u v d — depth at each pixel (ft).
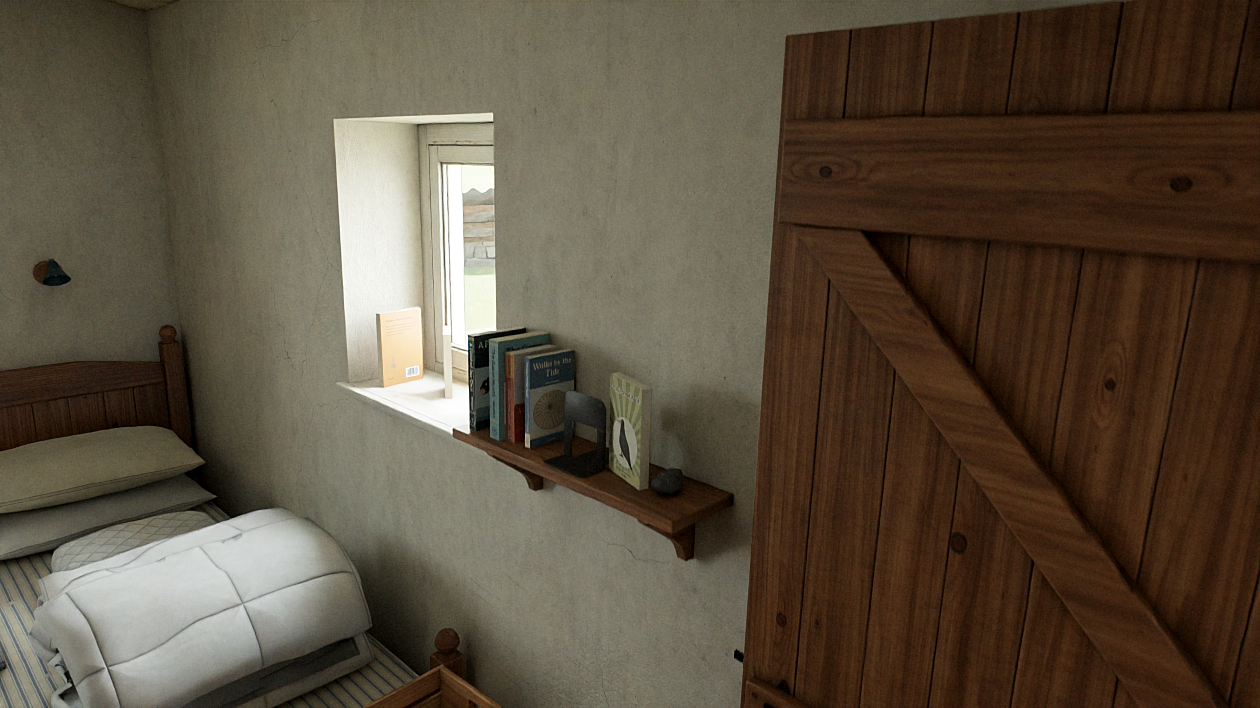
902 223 3.022
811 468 3.565
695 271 4.364
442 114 5.791
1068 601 2.817
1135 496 2.678
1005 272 2.859
